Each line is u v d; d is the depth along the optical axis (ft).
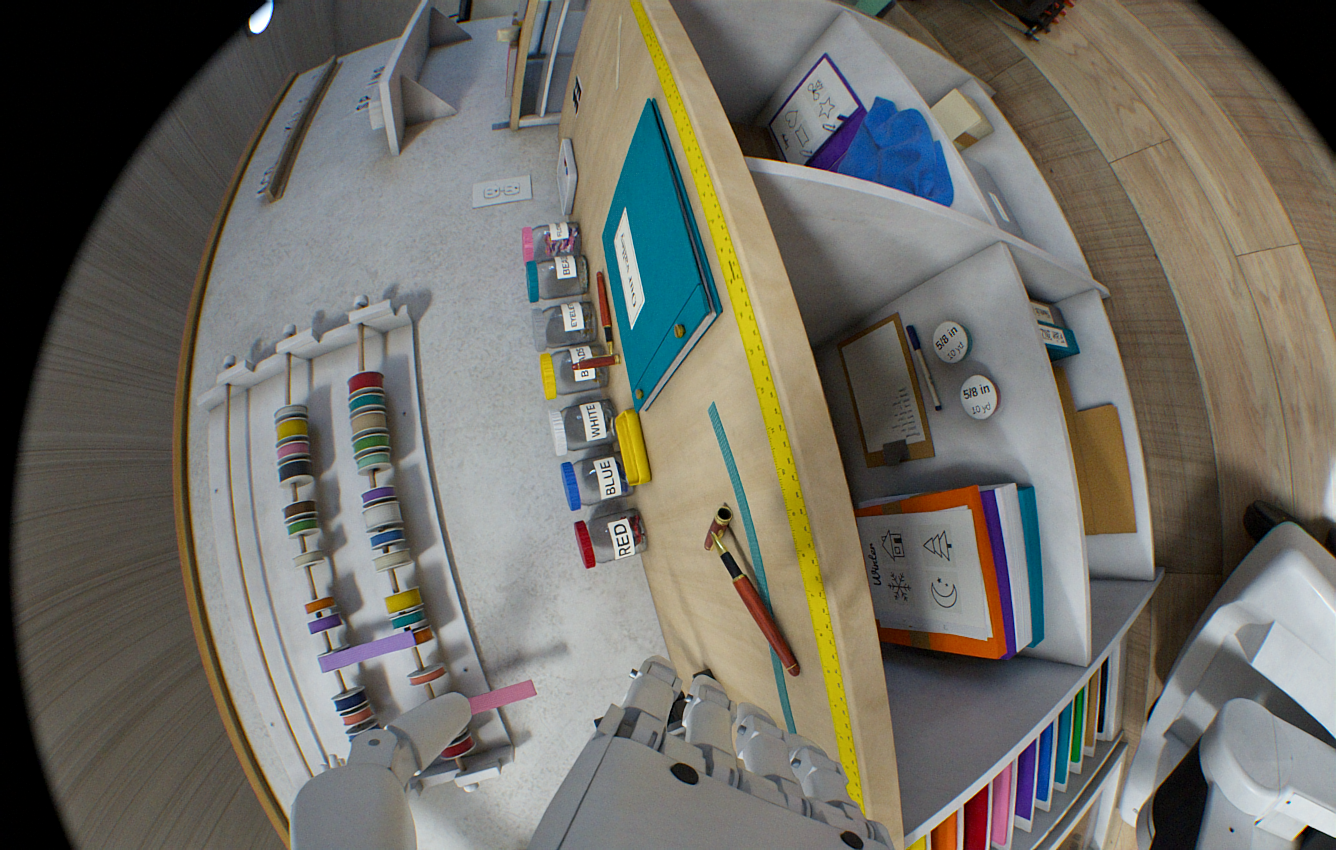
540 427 2.118
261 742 1.405
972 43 1.516
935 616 1.898
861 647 0.870
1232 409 1.414
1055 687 1.528
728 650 1.462
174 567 2.122
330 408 1.605
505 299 2.001
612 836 0.177
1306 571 0.681
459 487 1.961
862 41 1.226
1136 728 2.452
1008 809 2.016
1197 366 1.556
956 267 1.598
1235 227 0.838
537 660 2.122
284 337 1.323
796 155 2.086
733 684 1.515
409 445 1.809
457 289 1.884
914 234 1.315
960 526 1.649
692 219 0.862
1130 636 2.479
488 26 1.528
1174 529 2.026
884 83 1.326
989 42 1.397
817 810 0.316
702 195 0.803
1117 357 1.884
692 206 0.857
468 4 1.271
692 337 0.998
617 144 1.143
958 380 1.838
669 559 1.813
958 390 1.858
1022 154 1.739
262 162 0.964
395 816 0.183
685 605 1.784
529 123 1.834
